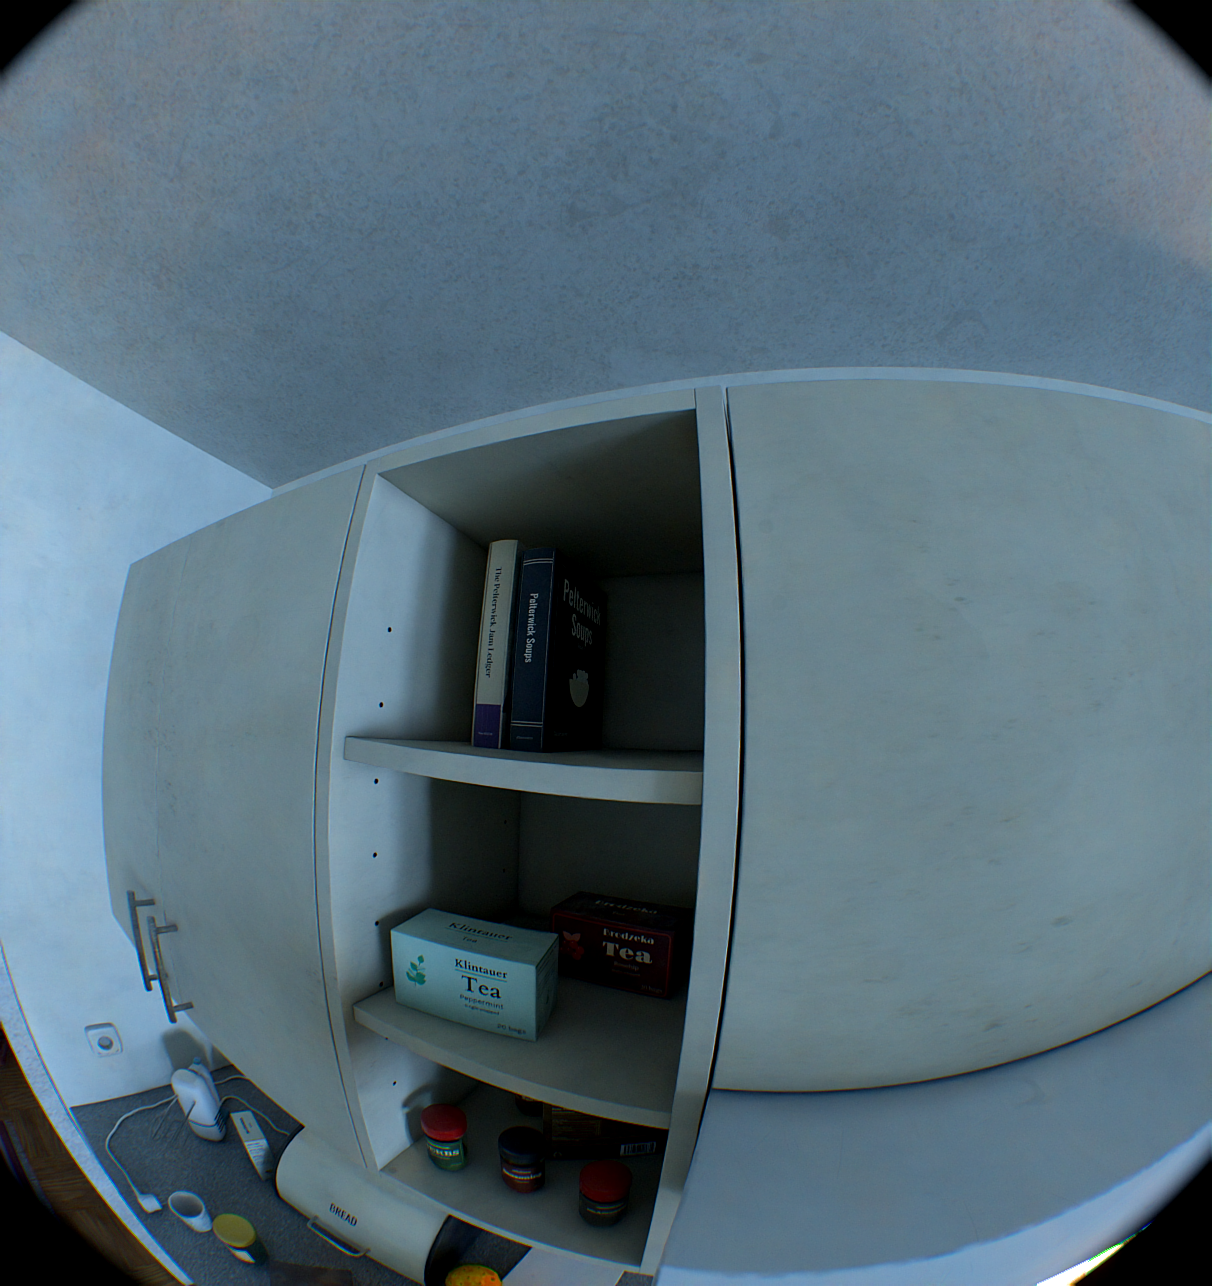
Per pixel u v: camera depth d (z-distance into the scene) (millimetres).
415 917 329
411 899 356
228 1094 447
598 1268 228
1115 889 119
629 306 543
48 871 352
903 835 180
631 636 578
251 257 378
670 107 260
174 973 333
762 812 206
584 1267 229
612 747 552
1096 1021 91
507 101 253
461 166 326
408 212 377
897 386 231
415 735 393
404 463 344
